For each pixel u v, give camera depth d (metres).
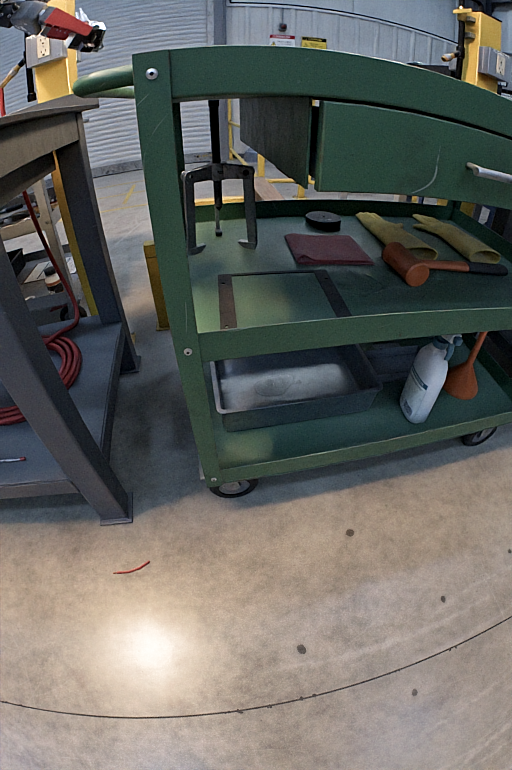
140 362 1.272
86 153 0.733
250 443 0.820
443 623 0.653
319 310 0.597
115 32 2.623
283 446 0.815
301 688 0.576
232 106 3.806
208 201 1.539
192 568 0.766
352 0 2.782
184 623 0.673
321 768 0.441
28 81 0.590
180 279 0.400
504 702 0.483
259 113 0.517
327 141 0.316
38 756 0.380
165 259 0.378
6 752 0.355
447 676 0.563
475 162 0.346
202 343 0.479
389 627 0.661
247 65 0.247
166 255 0.374
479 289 0.685
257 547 0.807
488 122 0.304
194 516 0.861
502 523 0.818
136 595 0.711
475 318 0.545
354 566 0.769
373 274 0.701
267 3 2.742
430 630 0.646
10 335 0.418
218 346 0.488
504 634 0.608
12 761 0.341
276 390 0.935
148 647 0.628
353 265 0.727
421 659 0.601
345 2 2.808
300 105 0.327
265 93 0.272
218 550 0.800
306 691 0.571
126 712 0.516
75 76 0.651
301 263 0.718
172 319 0.437
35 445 0.735
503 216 0.958
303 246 0.761
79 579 0.723
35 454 0.718
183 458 0.984
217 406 0.779
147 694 0.553
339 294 0.633
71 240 0.958
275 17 2.904
